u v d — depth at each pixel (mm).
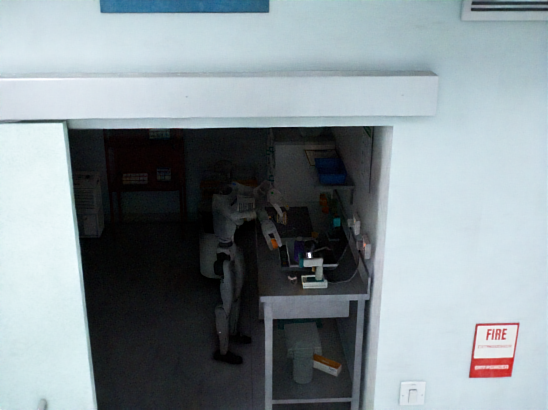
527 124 1853
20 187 1783
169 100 1702
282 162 4556
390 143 1875
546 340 2109
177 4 1684
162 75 1705
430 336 2081
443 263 1993
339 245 3902
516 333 2089
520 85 1813
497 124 1848
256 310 4965
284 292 3377
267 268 3625
